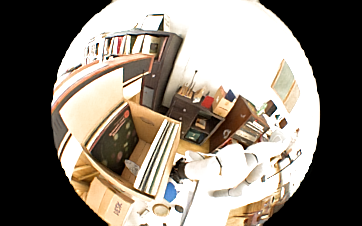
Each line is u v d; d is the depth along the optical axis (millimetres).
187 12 649
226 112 1140
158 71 964
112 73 244
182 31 900
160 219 211
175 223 206
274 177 1299
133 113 444
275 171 1528
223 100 1050
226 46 917
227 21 629
